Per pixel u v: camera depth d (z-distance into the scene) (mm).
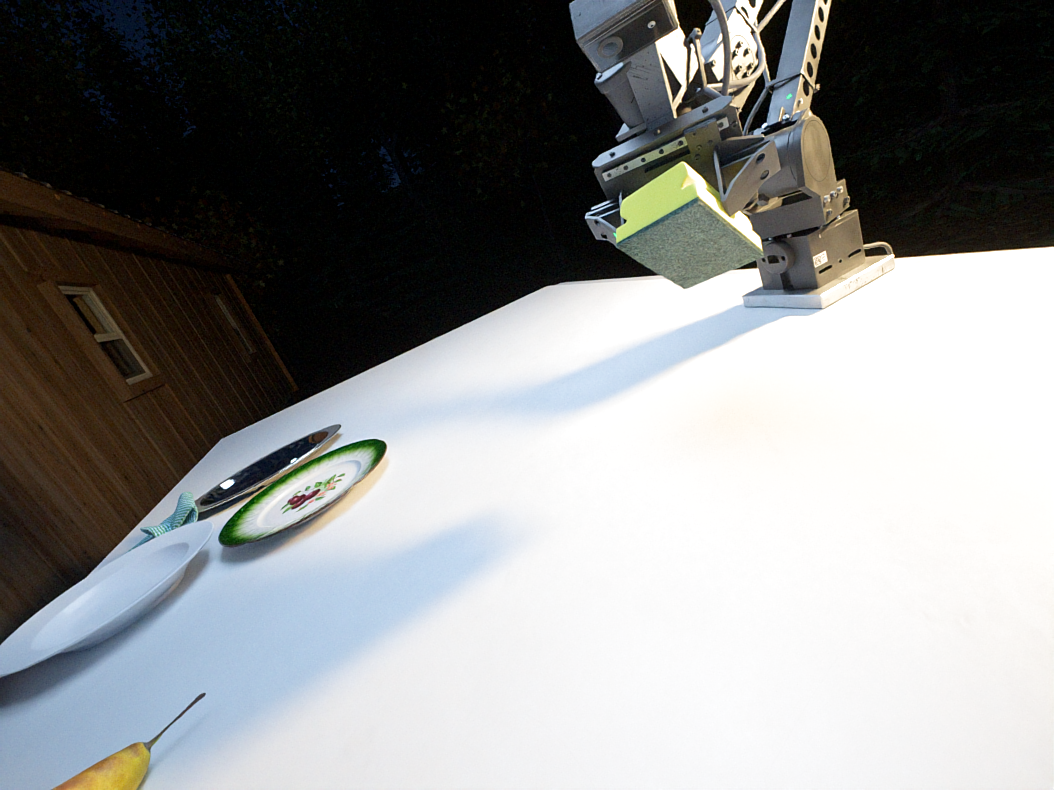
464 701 259
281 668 345
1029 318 376
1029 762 154
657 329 726
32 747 376
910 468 285
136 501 2806
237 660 374
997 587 206
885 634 206
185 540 607
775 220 576
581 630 271
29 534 2014
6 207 2838
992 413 299
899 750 170
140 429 3239
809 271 565
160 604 525
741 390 452
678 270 392
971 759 160
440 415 761
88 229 3467
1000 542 223
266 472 858
